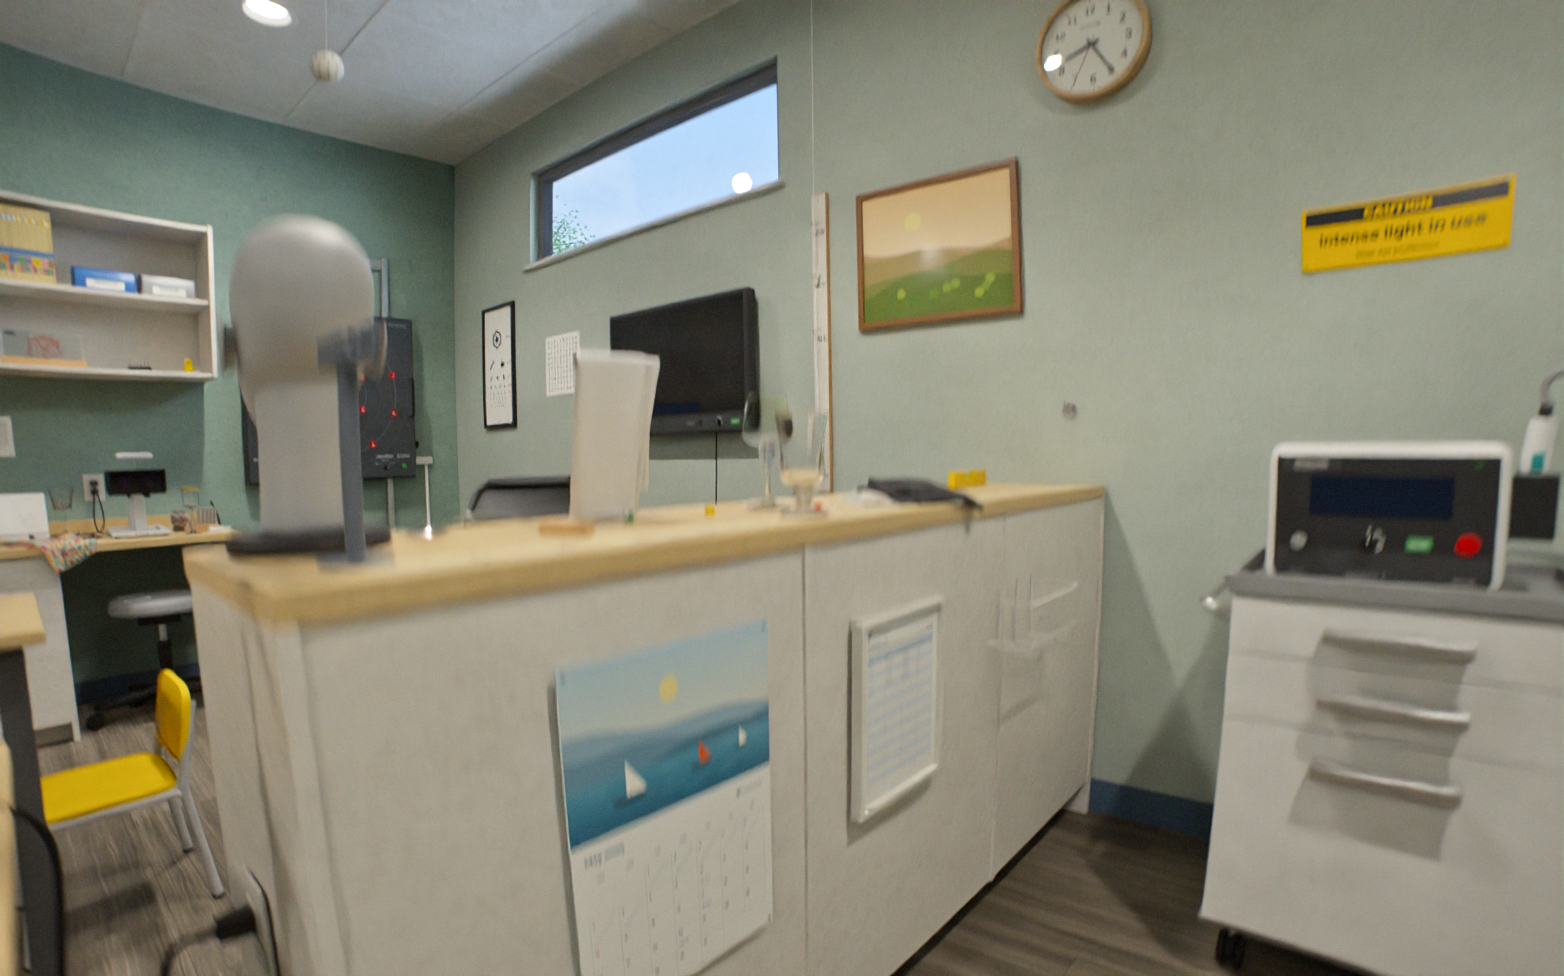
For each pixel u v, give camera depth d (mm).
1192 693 1824
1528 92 1317
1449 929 1049
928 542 1237
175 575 3154
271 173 3344
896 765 1166
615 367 1043
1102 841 1843
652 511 1239
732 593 894
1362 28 1460
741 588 905
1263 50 1579
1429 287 1431
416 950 608
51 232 2753
